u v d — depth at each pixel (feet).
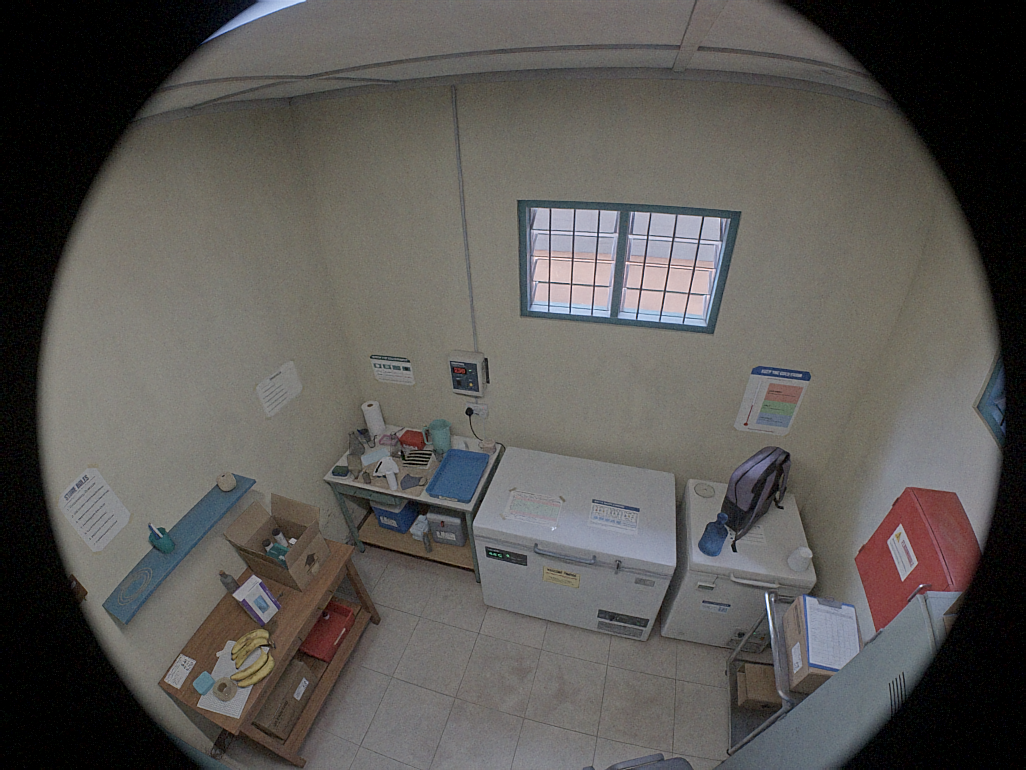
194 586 5.821
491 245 6.814
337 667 7.333
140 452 4.866
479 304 7.502
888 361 5.834
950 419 4.305
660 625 8.413
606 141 5.509
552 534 7.028
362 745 6.661
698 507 7.485
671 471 8.551
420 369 8.751
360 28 2.333
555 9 2.183
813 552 7.373
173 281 5.004
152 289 4.738
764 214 5.482
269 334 6.794
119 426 4.554
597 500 7.607
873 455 5.953
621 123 5.328
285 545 7.124
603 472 8.185
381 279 7.734
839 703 3.348
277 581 6.554
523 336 7.642
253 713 5.197
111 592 4.470
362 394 9.656
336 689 7.448
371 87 5.737
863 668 3.159
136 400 4.744
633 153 5.508
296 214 6.906
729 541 6.855
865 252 5.337
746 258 5.886
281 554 6.462
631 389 7.686
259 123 5.756
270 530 6.983
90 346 4.068
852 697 3.174
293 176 6.663
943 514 3.793
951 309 4.400
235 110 5.261
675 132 5.217
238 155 5.551
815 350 6.346
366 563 9.797
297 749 6.146
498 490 7.864
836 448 7.164
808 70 3.560
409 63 3.822
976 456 3.736
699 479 8.477
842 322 5.978
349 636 7.837
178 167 4.702
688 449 8.121
